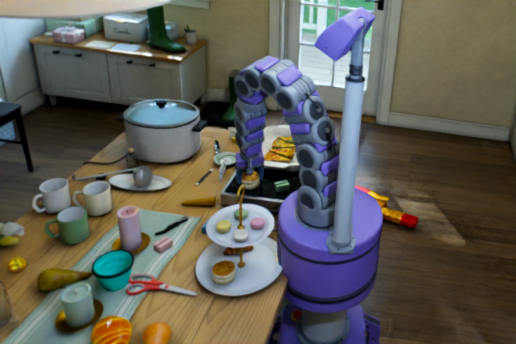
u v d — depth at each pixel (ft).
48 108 12.407
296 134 5.012
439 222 10.095
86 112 12.440
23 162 10.333
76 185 6.137
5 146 10.767
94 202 5.588
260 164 6.011
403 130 13.463
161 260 5.195
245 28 12.885
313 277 4.997
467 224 10.139
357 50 4.143
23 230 5.028
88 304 4.387
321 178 4.949
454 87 13.115
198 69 12.797
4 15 2.900
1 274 4.815
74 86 12.175
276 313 4.820
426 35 12.631
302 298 5.131
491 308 8.226
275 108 13.638
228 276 4.951
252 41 13.008
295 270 5.051
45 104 12.567
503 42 12.565
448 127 13.514
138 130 6.502
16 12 2.905
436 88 13.160
